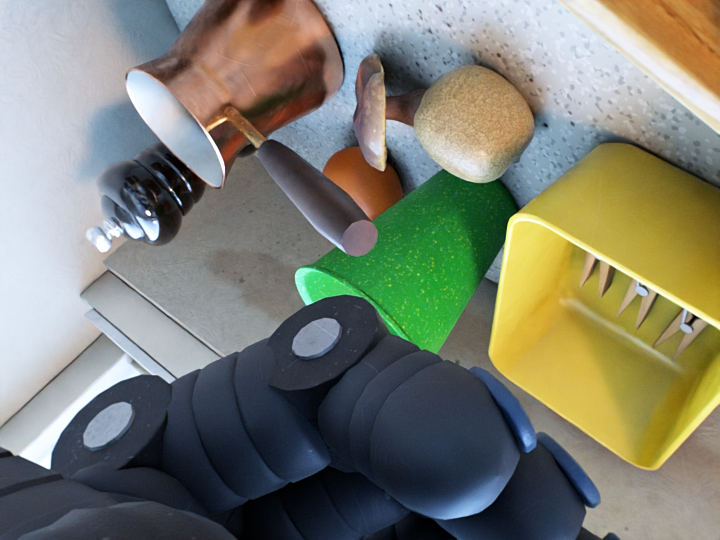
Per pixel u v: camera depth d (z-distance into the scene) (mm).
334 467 118
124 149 527
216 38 368
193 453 109
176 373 489
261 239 534
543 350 401
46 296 533
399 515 128
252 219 548
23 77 450
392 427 94
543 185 357
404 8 334
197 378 119
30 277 516
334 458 115
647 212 273
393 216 363
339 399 103
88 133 500
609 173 284
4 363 532
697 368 371
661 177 282
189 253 542
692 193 278
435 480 91
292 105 393
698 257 261
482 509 96
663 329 370
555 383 393
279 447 109
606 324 400
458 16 313
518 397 417
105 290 549
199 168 418
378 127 341
